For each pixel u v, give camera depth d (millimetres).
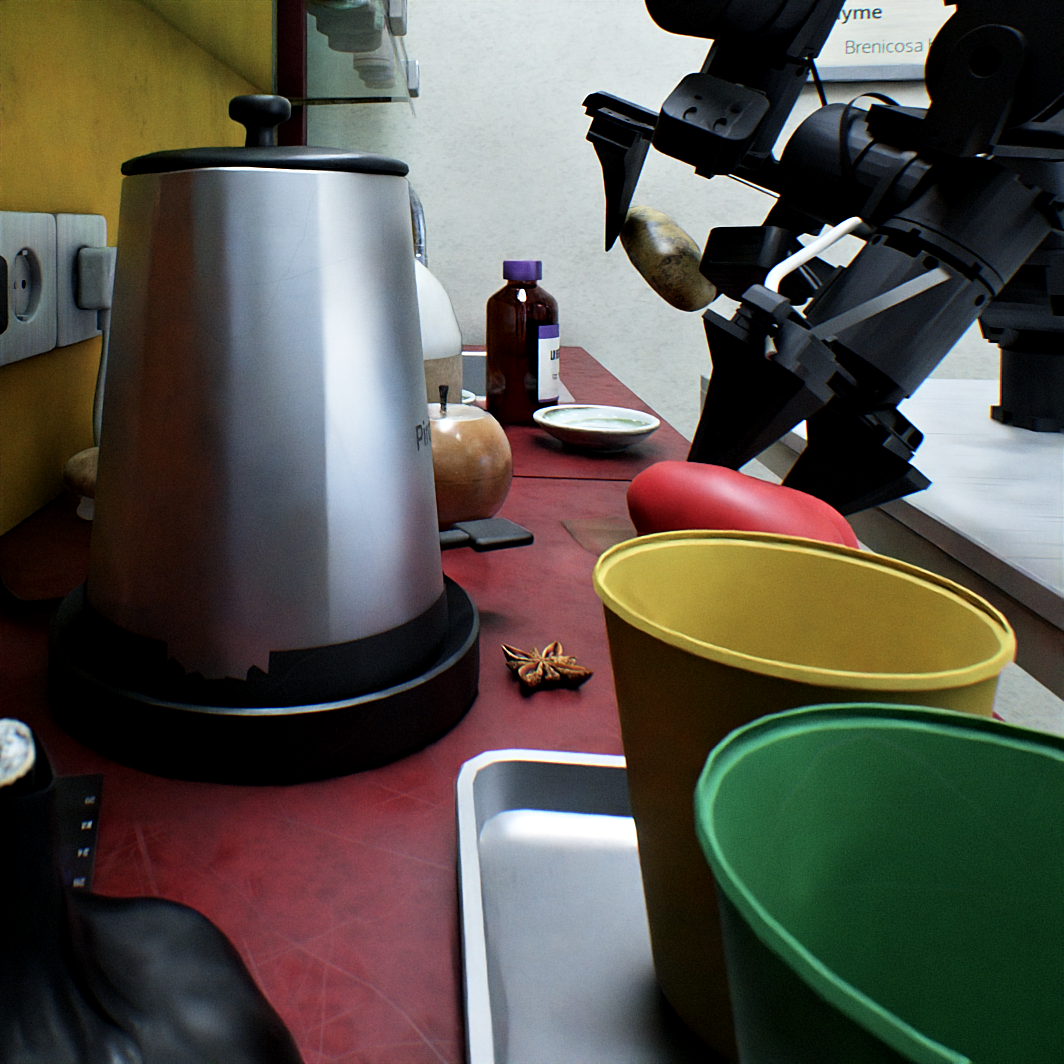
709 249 520
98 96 667
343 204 322
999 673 176
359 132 1425
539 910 234
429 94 1409
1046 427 695
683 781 186
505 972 214
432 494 355
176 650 308
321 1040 200
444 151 1408
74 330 603
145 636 315
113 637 325
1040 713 1310
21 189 547
